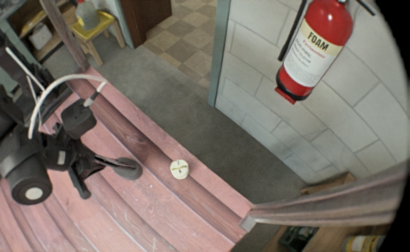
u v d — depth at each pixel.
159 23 1.960
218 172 1.351
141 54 1.787
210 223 0.427
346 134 0.712
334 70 0.575
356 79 0.512
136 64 1.741
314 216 0.162
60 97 0.541
